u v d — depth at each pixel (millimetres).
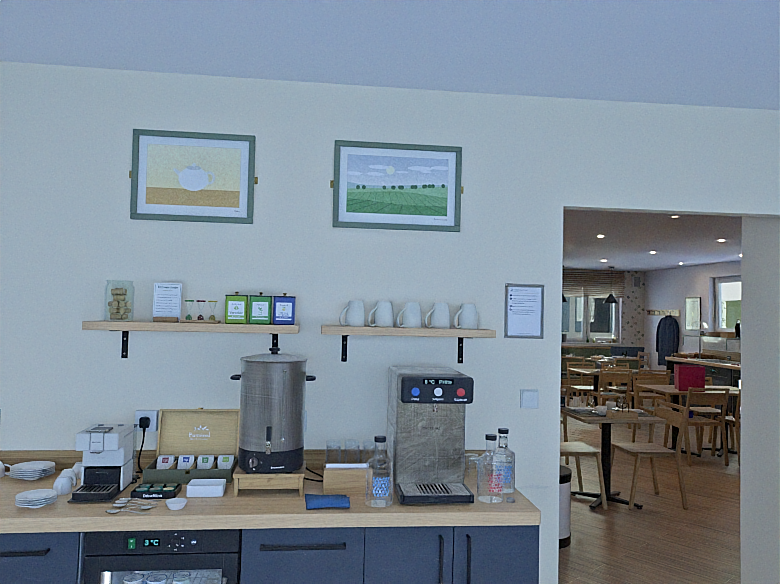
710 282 11194
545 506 2794
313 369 2702
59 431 2585
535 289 2812
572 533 4646
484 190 2804
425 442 2352
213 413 2644
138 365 2625
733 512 5273
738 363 10215
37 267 2593
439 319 2636
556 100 2852
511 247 2810
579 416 5236
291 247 2706
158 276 2643
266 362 2251
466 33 2224
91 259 2617
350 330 2522
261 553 2094
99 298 2616
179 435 2613
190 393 2644
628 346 13302
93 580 2058
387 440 2608
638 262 11236
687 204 2905
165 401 2632
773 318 3090
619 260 10930
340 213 2721
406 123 2775
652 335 13019
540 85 2708
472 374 2775
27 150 2602
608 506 5331
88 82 2635
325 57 2464
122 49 2444
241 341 2672
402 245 2758
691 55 2372
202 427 2629
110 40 2365
